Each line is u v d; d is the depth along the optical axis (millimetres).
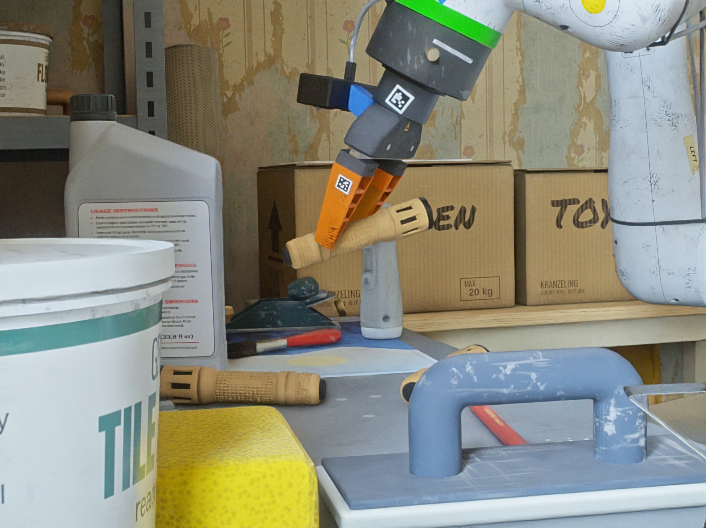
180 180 961
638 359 2433
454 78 919
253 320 1312
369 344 1202
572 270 1906
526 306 1890
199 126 2022
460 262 1841
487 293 1859
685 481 596
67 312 384
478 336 1825
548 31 2400
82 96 966
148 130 1437
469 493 573
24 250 478
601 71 2442
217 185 975
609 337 1892
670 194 1309
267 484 514
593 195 1906
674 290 1335
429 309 1830
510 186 1858
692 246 1305
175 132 2013
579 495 583
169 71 2021
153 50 1432
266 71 2235
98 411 400
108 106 974
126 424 417
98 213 964
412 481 596
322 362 1088
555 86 2413
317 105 930
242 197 2239
